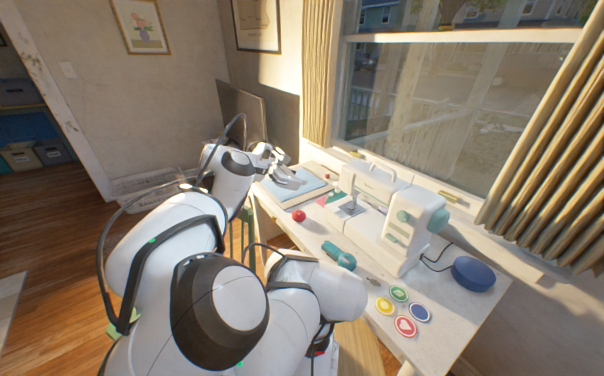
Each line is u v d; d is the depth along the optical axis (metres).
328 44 1.073
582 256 0.612
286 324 0.324
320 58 1.141
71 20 1.681
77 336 1.285
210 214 0.337
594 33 0.490
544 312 0.781
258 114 1.573
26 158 2.796
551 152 0.584
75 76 1.815
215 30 2.199
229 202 0.578
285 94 1.654
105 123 2.049
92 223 2.058
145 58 2.004
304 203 1.118
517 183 0.663
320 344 0.610
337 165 1.396
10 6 1.492
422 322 0.651
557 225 0.620
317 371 0.605
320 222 1.000
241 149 2.127
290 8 1.331
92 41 1.786
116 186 2.249
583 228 0.605
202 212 0.340
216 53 2.288
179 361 0.204
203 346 0.196
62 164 2.996
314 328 0.379
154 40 1.979
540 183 0.638
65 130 1.913
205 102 2.430
